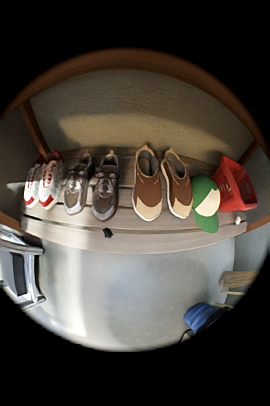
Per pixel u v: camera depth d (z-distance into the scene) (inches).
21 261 10.71
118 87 9.47
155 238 13.47
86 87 8.68
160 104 11.93
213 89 2.37
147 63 2.37
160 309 13.80
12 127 7.02
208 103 8.09
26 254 12.51
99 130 17.80
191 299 14.07
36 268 15.87
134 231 22.20
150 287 16.93
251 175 13.81
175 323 10.21
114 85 9.06
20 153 12.85
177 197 13.37
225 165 11.90
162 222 14.41
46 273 16.00
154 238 13.47
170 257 19.87
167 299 15.14
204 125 13.09
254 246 9.50
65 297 13.93
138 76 7.25
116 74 6.94
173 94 9.39
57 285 15.15
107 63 2.59
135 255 20.09
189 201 13.24
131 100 11.89
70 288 15.49
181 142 18.83
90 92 9.84
